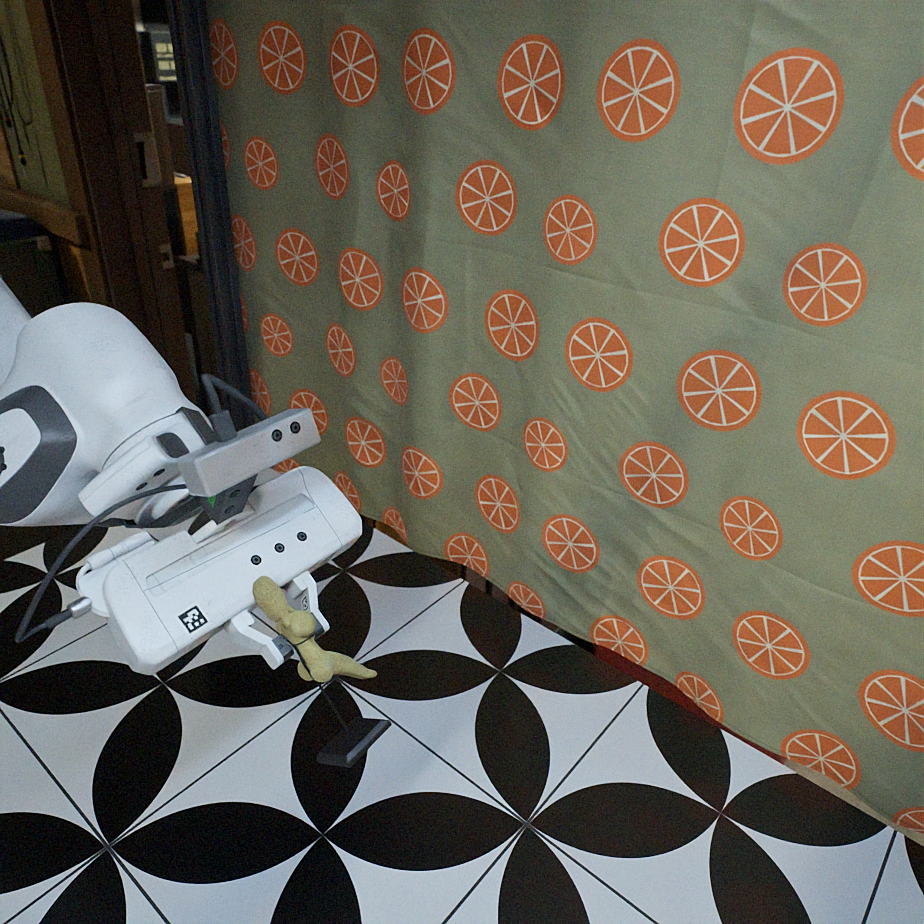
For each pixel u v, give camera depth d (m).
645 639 0.976
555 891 0.734
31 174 2.141
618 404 0.852
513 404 0.970
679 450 0.832
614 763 0.865
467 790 0.827
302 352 1.225
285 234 1.131
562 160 0.784
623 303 0.797
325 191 1.050
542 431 0.940
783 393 0.726
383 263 1.026
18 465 0.523
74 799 0.799
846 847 0.786
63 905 0.704
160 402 0.544
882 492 0.690
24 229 2.047
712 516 0.840
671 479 0.854
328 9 0.914
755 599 0.825
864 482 0.696
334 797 0.813
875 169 0.605
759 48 0.629
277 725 0.893
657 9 0.664
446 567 1.528
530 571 1.050
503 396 0.979
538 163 0.812
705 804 0.824
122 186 1.981
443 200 0.901
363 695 0.938
